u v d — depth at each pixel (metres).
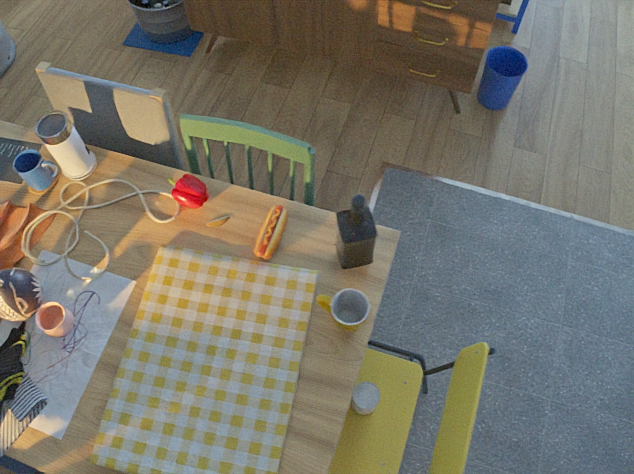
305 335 1.285
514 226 2.293
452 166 2.431
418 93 2.627
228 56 2.733
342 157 2.446
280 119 2.543
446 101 2.607
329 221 1.443
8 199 1.467
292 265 1.383
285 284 1.343
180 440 1.170
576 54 2.780
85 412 1.205
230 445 1.168
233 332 1.289
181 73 2.679
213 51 2.750
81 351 1.271
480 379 1.192
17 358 1.213
